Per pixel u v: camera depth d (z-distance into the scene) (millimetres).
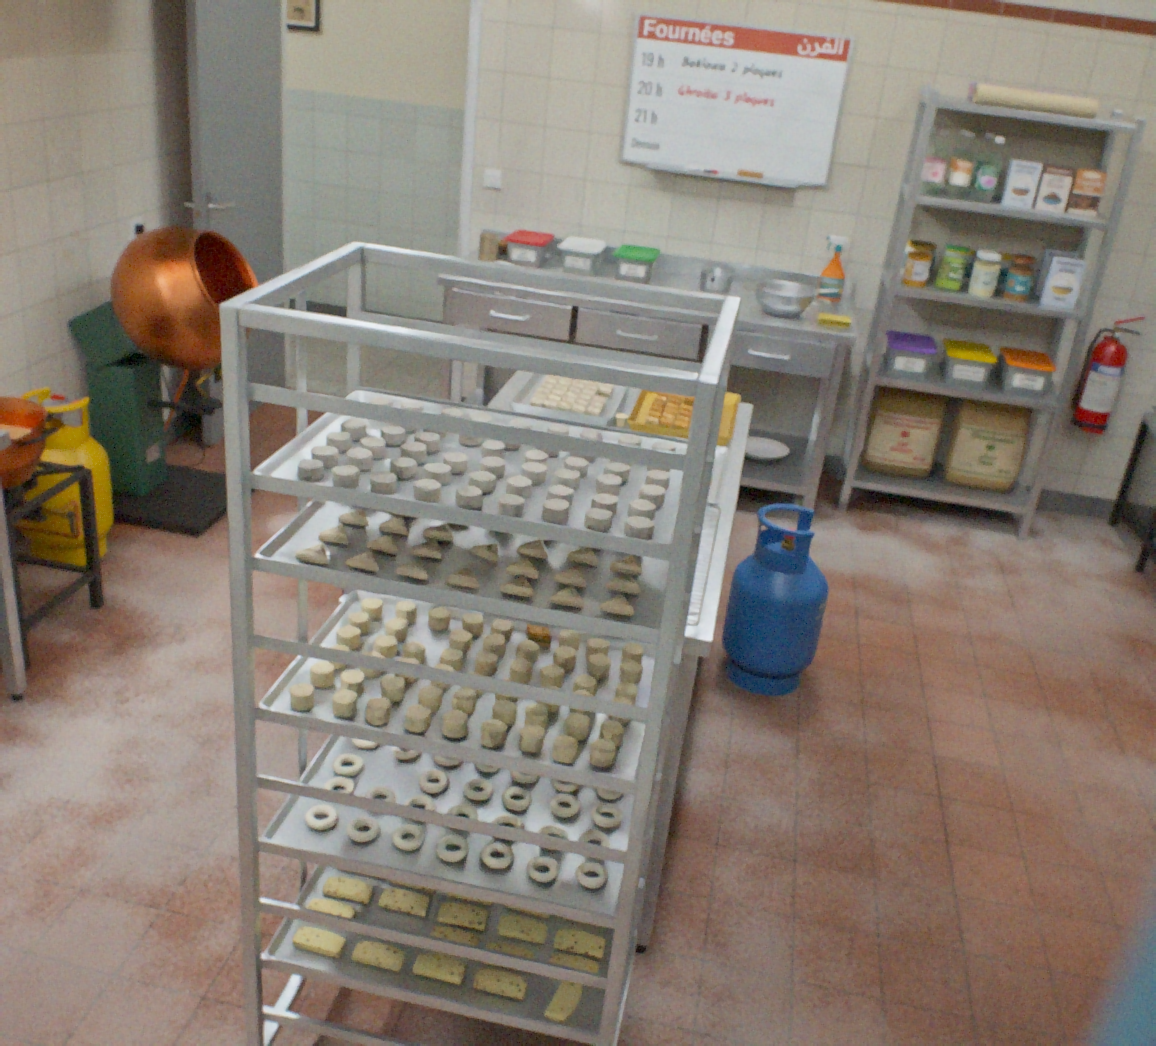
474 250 5271
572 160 5022
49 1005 2272
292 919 2058
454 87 6204
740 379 5278
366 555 1659
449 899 2147
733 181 4929
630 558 1737
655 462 1443
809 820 3045
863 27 4590
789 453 5077
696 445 1398
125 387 4117
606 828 1980
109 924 2483
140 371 4137
